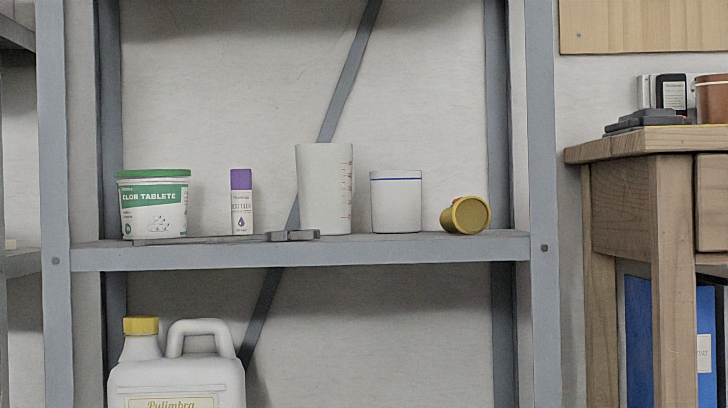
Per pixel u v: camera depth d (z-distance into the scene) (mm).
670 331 1446
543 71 1516
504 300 1916
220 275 1913
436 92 1919
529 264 1923
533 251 1517
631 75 1925
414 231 1805
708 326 1550
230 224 1913
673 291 1446
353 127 1916
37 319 1907
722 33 1916
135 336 1692
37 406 1908
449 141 1920
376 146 1917
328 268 1916
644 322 1718
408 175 1797
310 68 1914
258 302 1904
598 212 1808
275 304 1915
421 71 1918
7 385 1530
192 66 1910
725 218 1431
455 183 1920
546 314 1518
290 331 1916
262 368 1915
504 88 1914
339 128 1916
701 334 1550
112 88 1901
